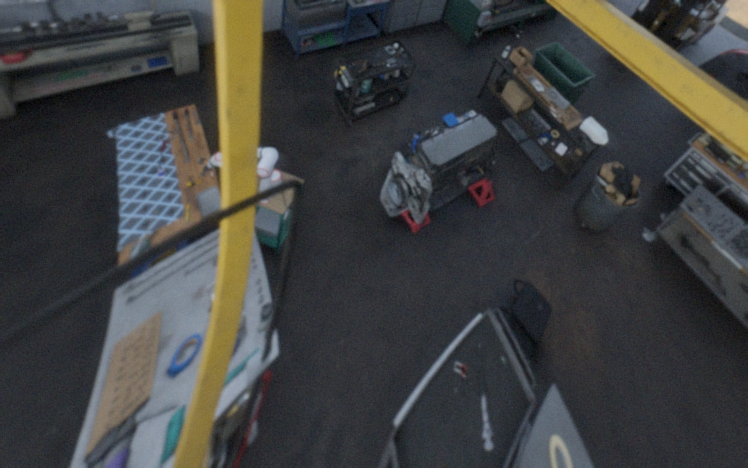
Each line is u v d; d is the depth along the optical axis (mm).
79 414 3640
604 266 5119
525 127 6055
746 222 5682
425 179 4227
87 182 4516
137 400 2974
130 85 5372
